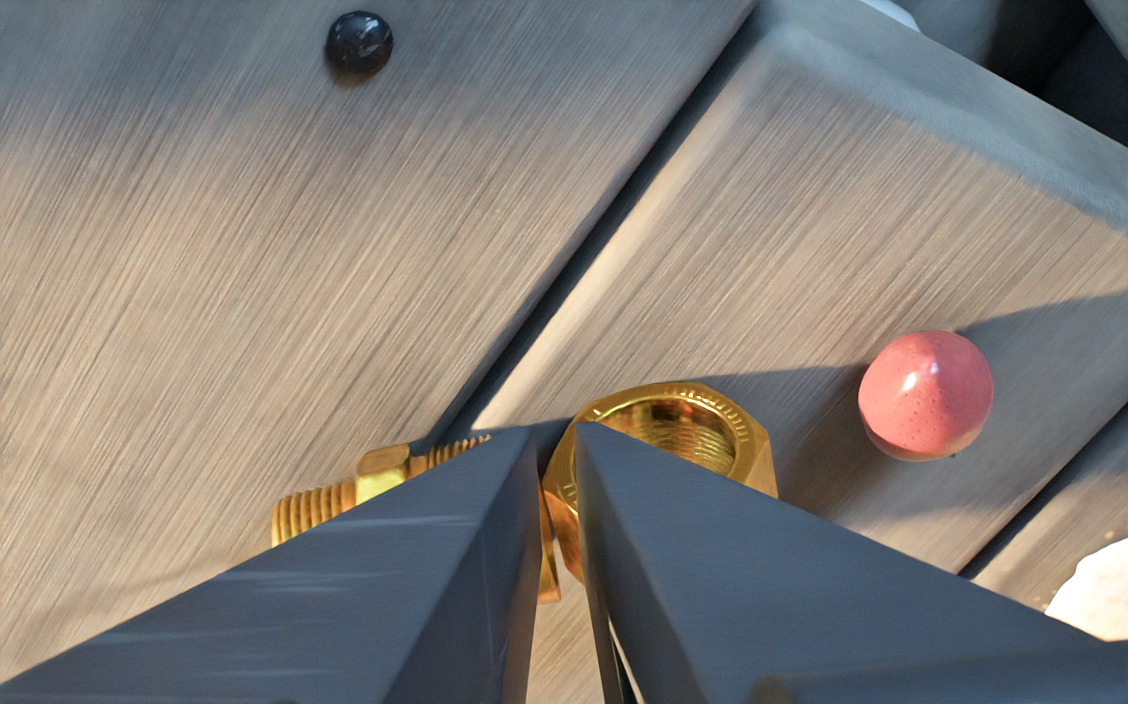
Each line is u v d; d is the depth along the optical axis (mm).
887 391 294
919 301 308
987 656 57
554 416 314
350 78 266
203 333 293
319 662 78
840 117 281
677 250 294
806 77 276
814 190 290
